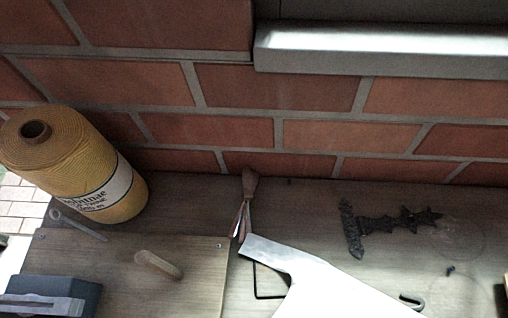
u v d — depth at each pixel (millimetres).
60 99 393
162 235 477
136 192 470
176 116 410
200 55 317
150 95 376
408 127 402
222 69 331
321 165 505
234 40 295
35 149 339
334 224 498
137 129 444
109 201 431
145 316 434
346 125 406
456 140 422
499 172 492
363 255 479
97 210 438
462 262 473
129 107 401
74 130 348
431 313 447
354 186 522
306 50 292
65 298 340
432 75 309
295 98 366
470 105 359
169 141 467
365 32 297
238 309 453
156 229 500
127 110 407
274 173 541
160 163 533
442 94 346
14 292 380
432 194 515
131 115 417
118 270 458
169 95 374
